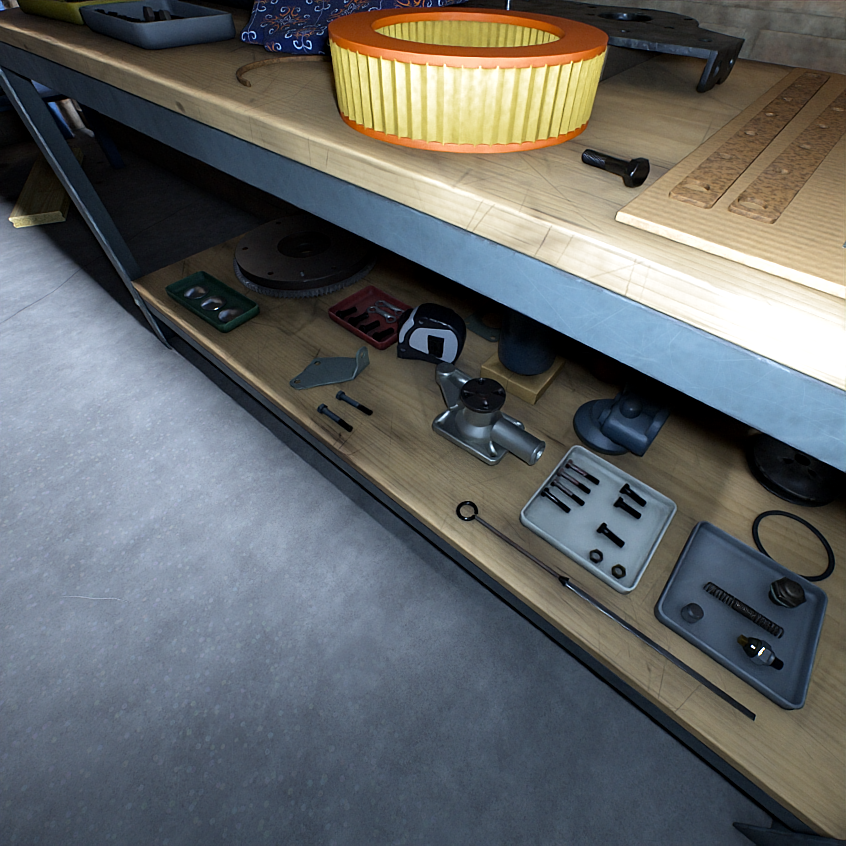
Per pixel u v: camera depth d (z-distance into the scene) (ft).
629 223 0.578
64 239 3.664
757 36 1.320
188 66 1.080
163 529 2.003
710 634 1.341
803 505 1.649
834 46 1.234
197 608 1.784
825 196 0.633
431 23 0.924
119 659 1.655
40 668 1.628
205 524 2.026
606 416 1.691
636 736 1.548
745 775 1.164
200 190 4.349
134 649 1.679
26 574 1.851
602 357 2.024
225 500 2.111
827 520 1.620
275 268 2.441
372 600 1.830
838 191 0.646
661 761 1.504
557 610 1.386
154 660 1.657
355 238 2.680
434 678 1.650
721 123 0.892
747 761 1.147
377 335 2.143
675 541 1.549
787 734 1.188
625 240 0.554
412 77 0.668
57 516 2.028
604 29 1.077
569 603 1.401
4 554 1.904
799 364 0.481
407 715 1.570
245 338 2.195
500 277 0.686
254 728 1.530
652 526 1.575
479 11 0.935
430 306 1.933
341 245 2.621
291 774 1.452
